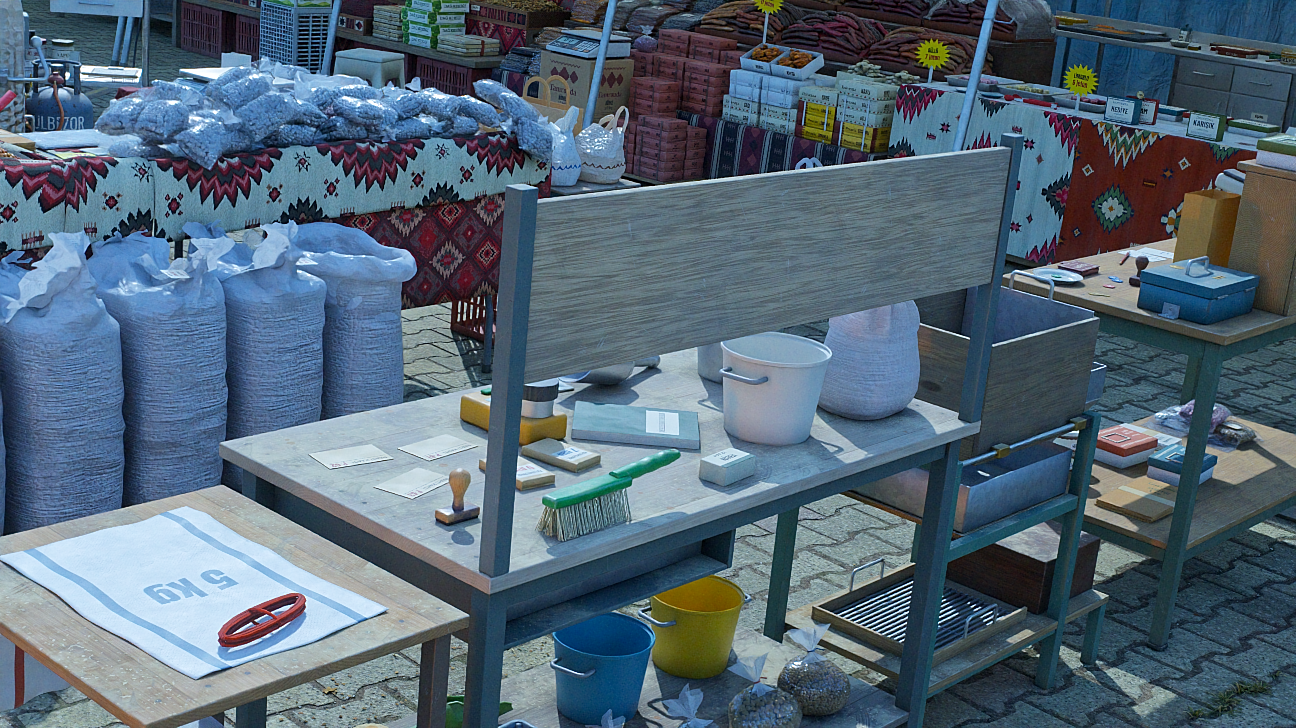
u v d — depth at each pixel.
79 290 4.012
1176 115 7.962
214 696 2.001
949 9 9.515
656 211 2.345
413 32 10.812
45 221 4.395
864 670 3.948
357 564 2.389
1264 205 4.165
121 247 4.451
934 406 3.207
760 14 9.798
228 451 2.664
